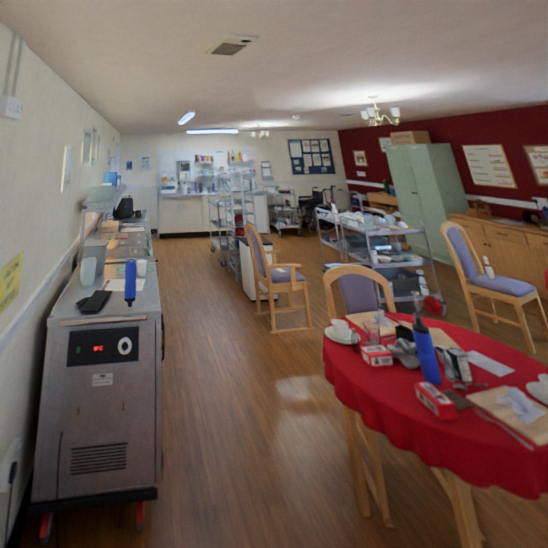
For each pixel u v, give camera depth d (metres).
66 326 1.702
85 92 2.830
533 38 1.648
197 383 2.565
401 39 1.625
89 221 3.643
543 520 1.578
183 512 1.644
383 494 1.615
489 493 1.706
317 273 4.822
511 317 3.468
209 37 1.544
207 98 3.263
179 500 1.702
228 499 1.702
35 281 1.804
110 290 2.108
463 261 3.458
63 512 1.655
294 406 2.314
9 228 1.437
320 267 5.068
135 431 1.672
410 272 3.905
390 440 1.304
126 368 1.757
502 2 1.232
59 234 2.317
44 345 1.993
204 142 8.288
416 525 1.568
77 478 1.591
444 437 1.213
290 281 3.429
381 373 1.536
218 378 2.617
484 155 4.955
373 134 7.372
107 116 4.615
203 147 8.241
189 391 2.480
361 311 2.199
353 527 1.565
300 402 2.350
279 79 2.469
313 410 2.275
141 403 1.713
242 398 2.399
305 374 2.644
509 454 1.137
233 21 1.362
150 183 7.819
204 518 1.615
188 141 8.256
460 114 5.275
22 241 1.597
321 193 7.568
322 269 4.981
